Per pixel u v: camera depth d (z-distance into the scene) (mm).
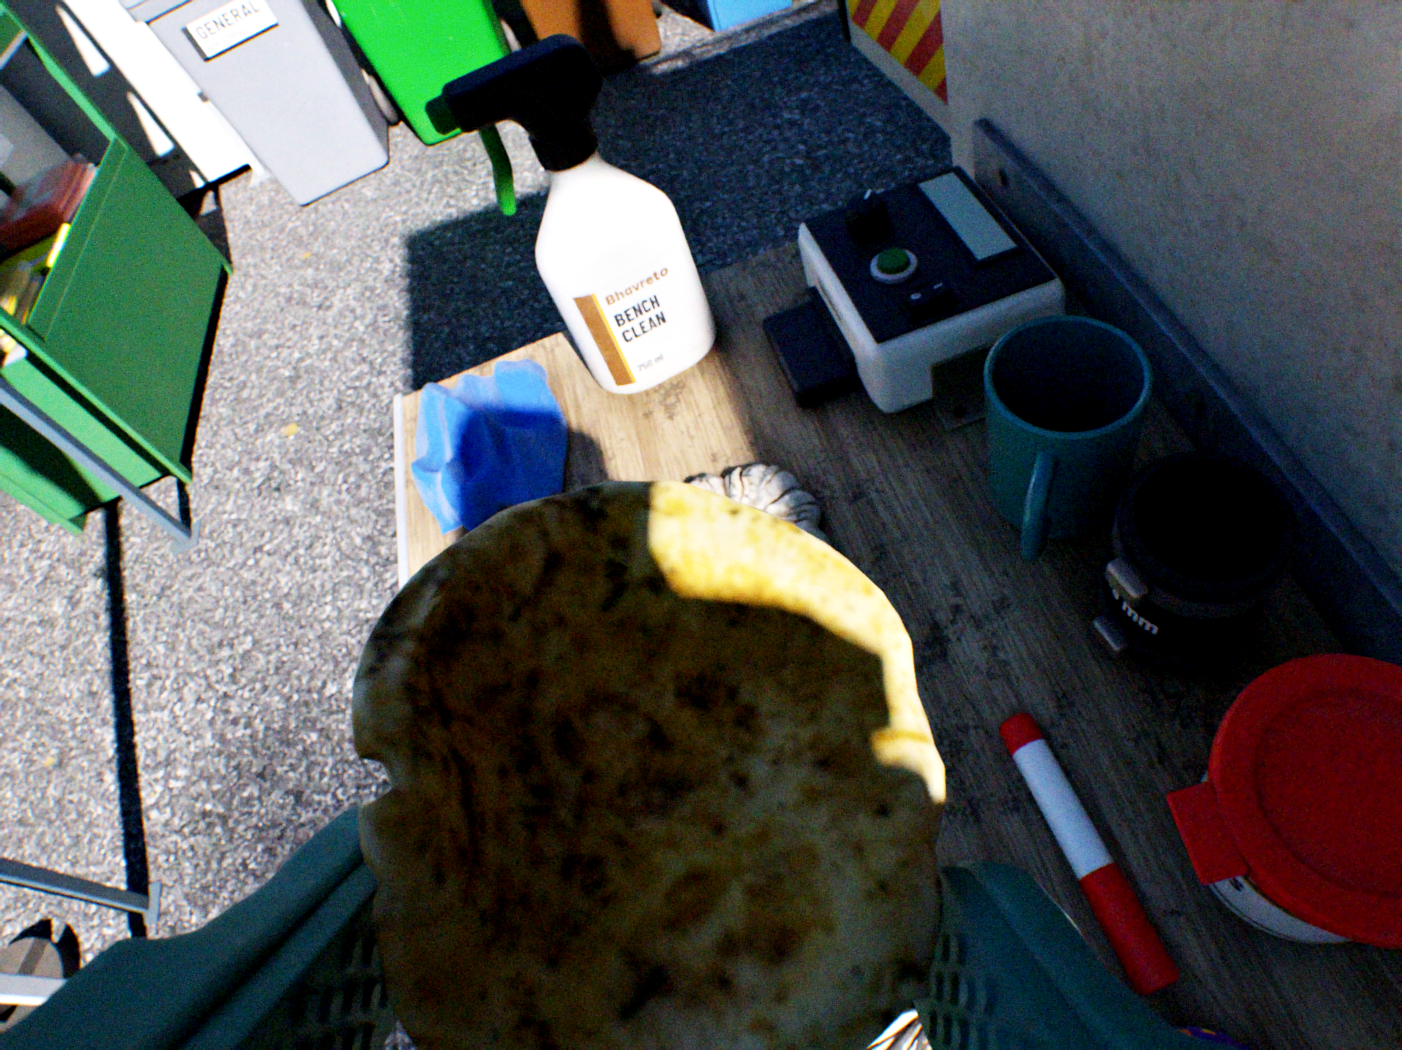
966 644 444
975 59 581
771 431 560
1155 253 457
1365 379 329
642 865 79
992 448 440
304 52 2427
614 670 91
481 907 70
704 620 93
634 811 83
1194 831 291
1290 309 361
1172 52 370
